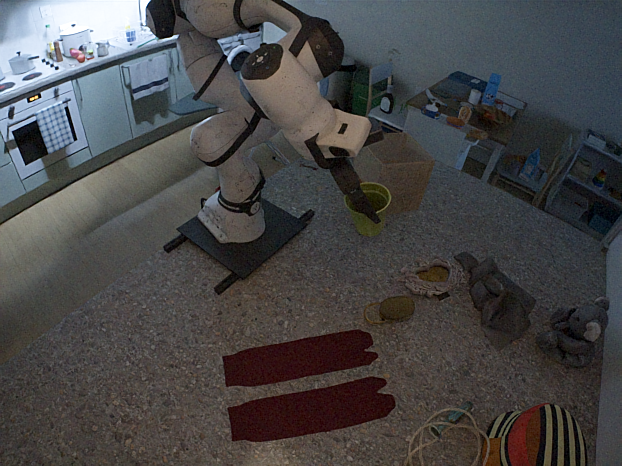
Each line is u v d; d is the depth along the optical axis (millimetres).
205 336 838
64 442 589
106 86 2386
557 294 1014
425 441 680
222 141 796
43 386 669
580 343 773
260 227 1069
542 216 1321
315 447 664
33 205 2333
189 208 2460
